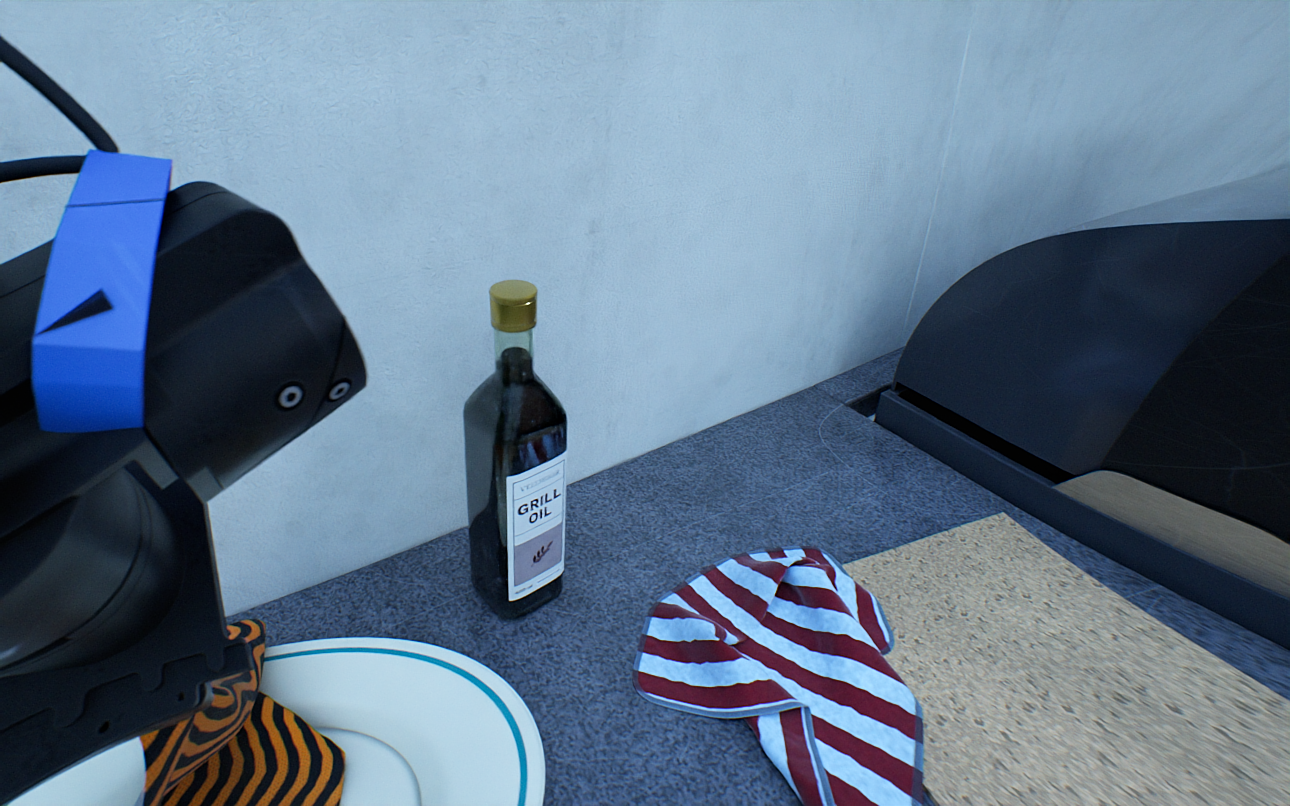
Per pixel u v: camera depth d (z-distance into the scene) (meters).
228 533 0.487
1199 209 0.541
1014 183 0.916
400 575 0.552
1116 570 0.555
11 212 0.345
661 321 0.639
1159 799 0.422
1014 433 0.627
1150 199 1.190
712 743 0.422
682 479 0.660
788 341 0.759
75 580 0.146
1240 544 0.522
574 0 0.469
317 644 0.461
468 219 0.492
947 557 0.555
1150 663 0.487
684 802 0.388
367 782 0.392
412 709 0.425
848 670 0.450
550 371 0.590
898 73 0.685
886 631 0.489
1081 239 0.545
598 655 0.485
